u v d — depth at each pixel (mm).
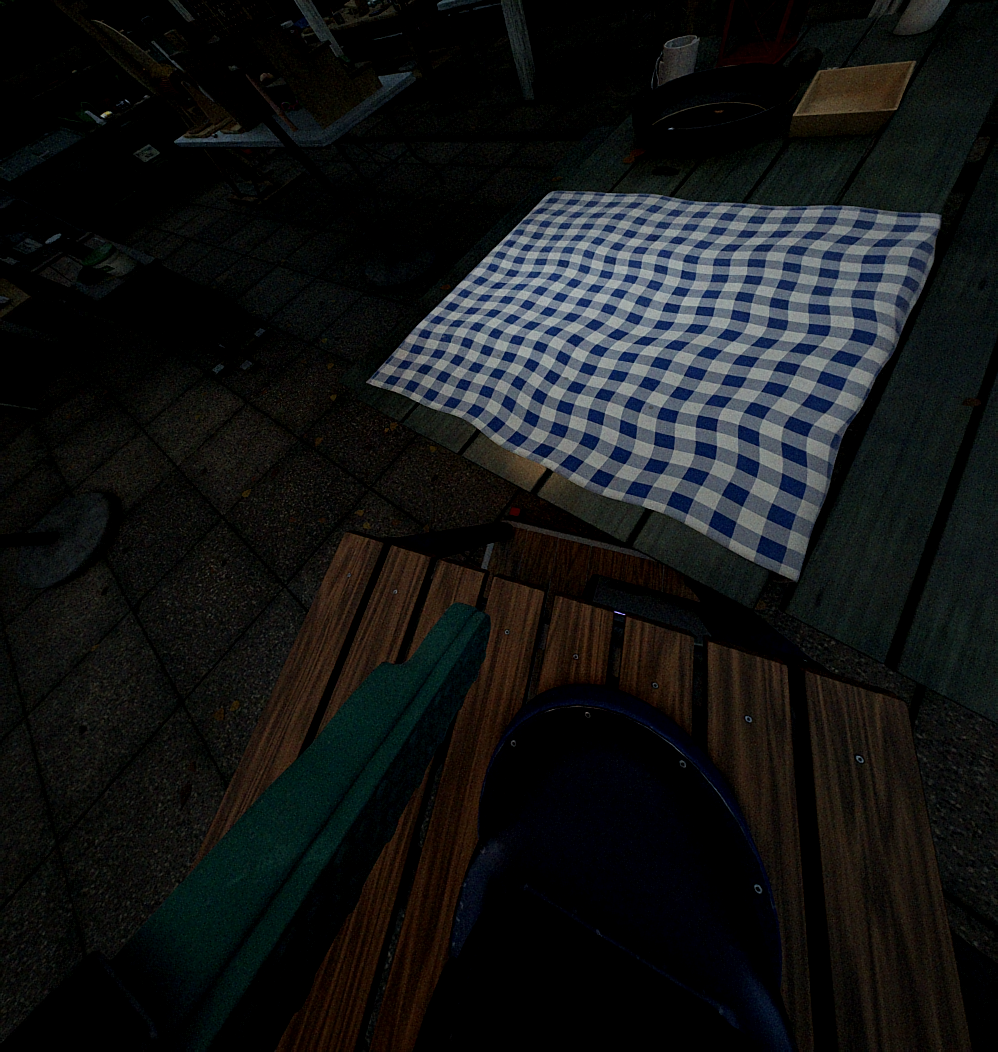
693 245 698
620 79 2506
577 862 206
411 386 705
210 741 1085
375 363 1168
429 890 295
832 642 840
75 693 1284
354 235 2501
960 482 616
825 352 521
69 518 1661
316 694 392
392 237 2346
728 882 204
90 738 1187
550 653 355
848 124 719
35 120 3512
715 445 495
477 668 92
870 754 270
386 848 315
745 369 540
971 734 720
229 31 1437
